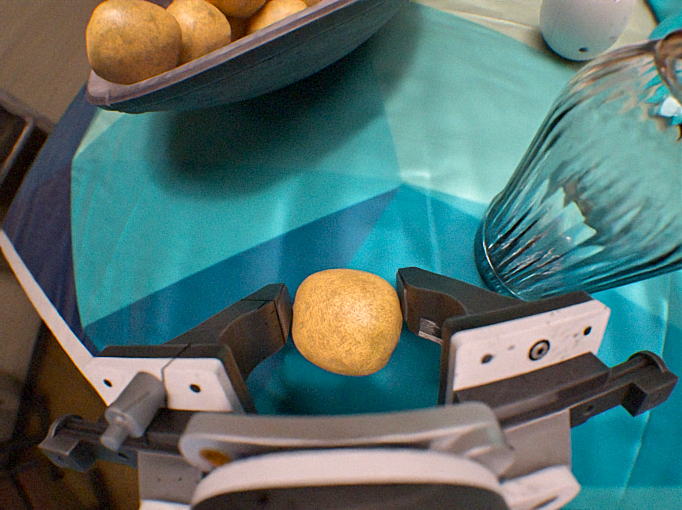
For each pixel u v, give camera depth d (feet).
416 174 0.526
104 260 0.640
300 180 0.571
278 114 0.642
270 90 0.511
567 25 0.441
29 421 3.653
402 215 0.508
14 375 3.427
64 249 0.709
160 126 0.749
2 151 2.494
